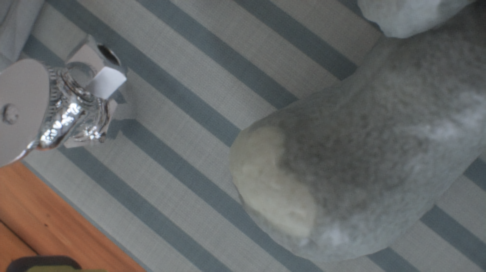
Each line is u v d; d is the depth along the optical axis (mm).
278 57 305
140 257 327
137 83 321
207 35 313
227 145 313
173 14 316
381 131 256
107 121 296
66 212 1293
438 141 253
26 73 253
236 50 310
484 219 287
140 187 323
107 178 327
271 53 306
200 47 314
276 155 259
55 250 1302
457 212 290
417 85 248
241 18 309
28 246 1316
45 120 253
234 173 267
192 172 317
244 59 309
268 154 260
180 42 316
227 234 314
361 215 255
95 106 279
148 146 321
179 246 320
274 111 307
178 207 319
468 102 246
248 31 308
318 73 302
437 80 246
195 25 314
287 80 305
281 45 305
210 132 314
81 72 268
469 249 289
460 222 290
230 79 311
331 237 257
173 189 319
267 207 260
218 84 312
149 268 328
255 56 308
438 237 292
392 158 255
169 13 316
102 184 328
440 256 292
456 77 244
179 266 321
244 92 310
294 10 303
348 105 263
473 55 242
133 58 321
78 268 151
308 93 303
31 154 337
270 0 305
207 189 316
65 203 1293
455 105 247
